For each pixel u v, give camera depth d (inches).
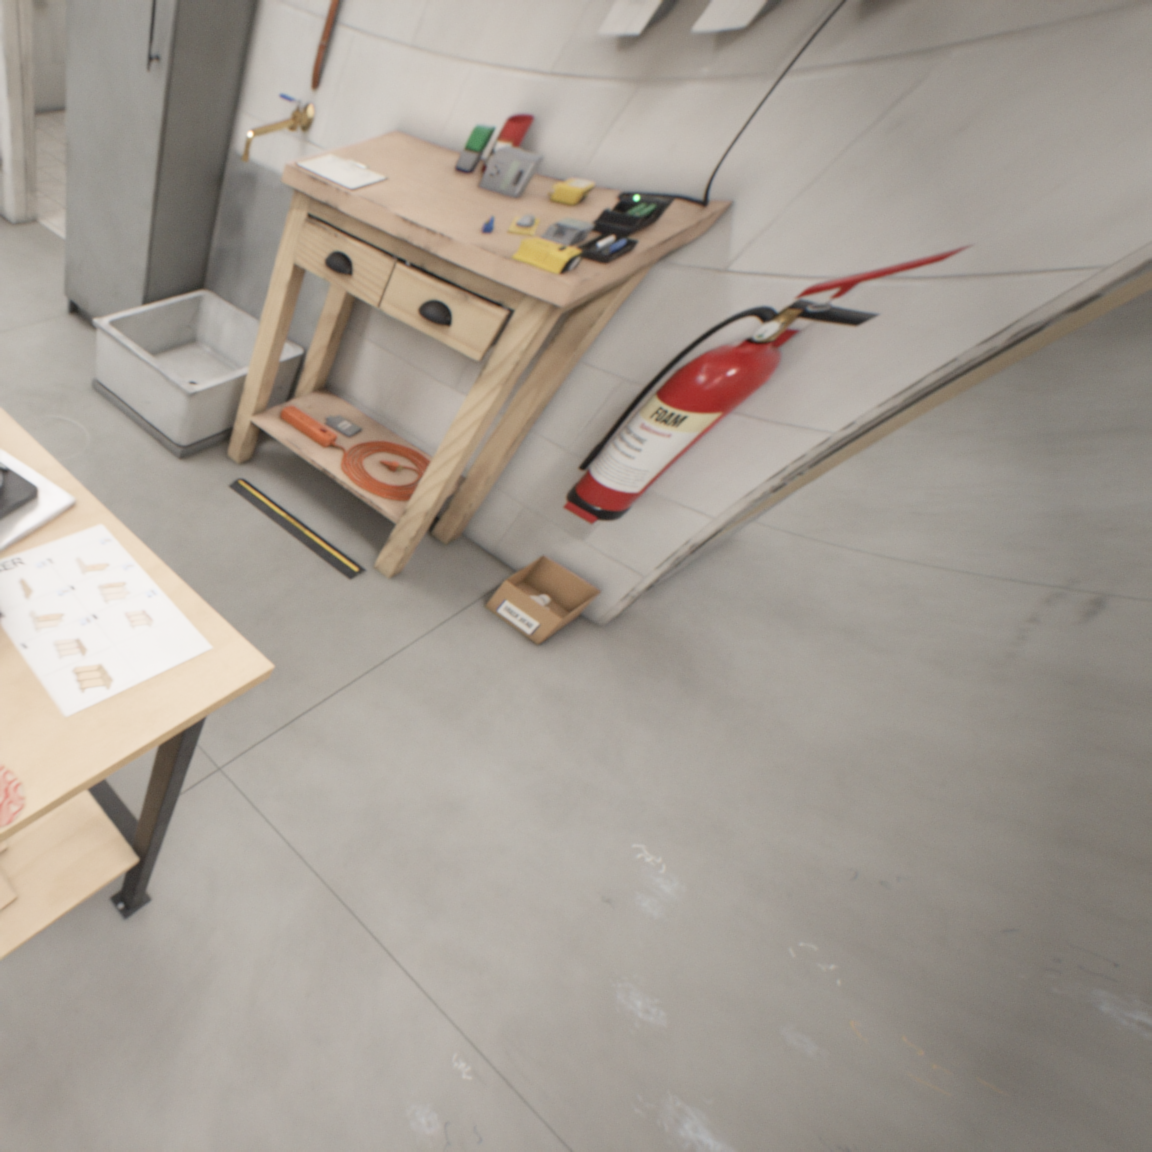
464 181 71.13
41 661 29.95
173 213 98.63
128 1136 49.19
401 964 57.90
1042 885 68.08
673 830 67.81
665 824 68.15
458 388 85.44
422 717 74.06
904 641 84.90
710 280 66.36
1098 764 75.88
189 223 101.45
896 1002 60.68
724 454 69.50
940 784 73.43
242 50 90.14
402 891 61.83
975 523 97.06
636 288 69.37
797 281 63.90
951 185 60.16
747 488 69.48
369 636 80.90
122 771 67.23
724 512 71.18
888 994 60.95
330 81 83.78
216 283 109.02
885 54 60.54
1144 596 88.98
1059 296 59.70
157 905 59.35
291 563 87.90
